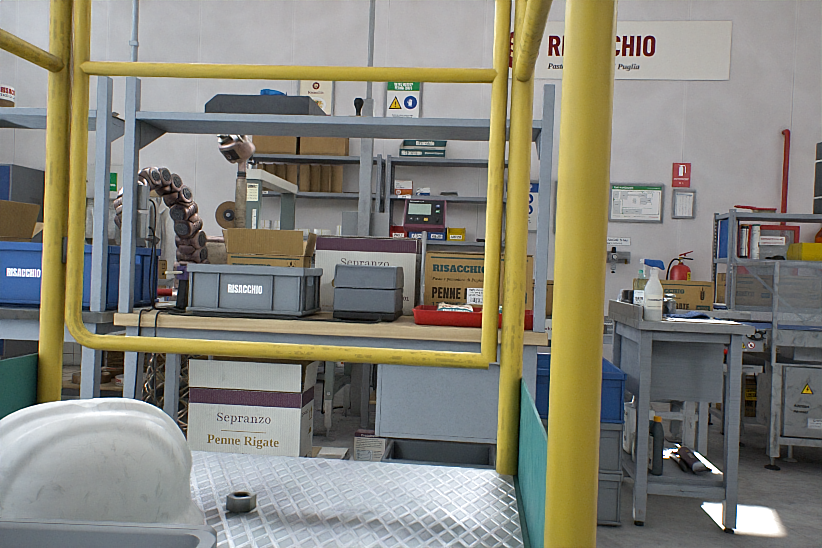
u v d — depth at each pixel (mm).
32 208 3051
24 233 3048
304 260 2885
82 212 1135
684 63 6380
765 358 4339
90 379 2434
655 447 3147
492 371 2346
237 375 2534
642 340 3092
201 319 2378
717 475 3198
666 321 3103
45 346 1127
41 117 2464
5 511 683
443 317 2377
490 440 2347
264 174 4328
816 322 4056
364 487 977
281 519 845
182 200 3277
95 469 708
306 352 1095
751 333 3022
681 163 6386
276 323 2355
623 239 6434
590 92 364
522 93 1059
